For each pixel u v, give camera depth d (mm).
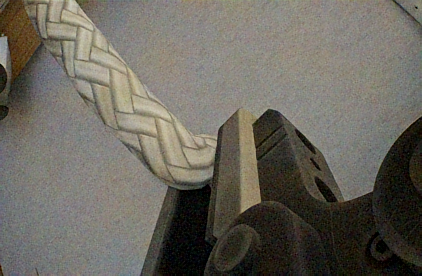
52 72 434
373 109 206
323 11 242
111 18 387
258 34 268
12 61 444
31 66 486
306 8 250
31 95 456
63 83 407
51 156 382
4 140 483
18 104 479
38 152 403
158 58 321
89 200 325
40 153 399
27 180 406
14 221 409
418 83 191
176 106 293
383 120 200
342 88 221
